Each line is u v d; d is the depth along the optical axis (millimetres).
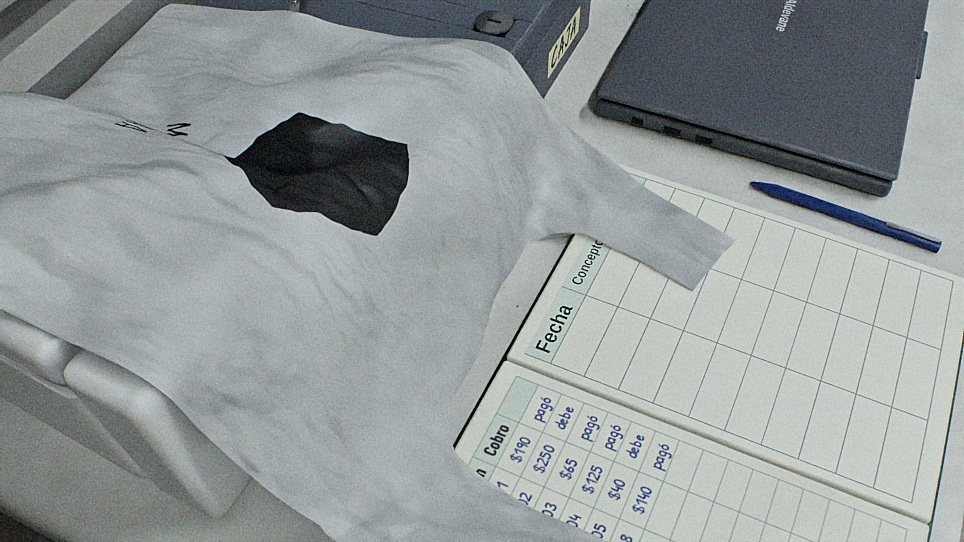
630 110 611
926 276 528
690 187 572
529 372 484
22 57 495
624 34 692
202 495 407
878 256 537
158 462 379
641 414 468
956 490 455
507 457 452
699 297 516
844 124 590
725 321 506
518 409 469
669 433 461
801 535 427
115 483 453
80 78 530
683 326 503
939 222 571
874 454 454
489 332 514
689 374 484
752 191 586
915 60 636
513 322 518
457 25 550
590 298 515
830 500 438
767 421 466
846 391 478
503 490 441
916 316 509
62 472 456
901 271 530
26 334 347
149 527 438
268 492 451
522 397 474
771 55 636
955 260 551
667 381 481
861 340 498
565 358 489
